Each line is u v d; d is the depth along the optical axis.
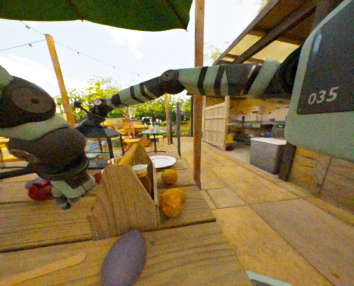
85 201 0.329
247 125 4.566
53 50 1.756
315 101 0.126
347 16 0.099
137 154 0.436
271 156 1.642
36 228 0.246
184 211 0.286
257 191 1.278
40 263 0.184
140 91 0.372
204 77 0.290
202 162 2.201
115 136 0.569
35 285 0.159
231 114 5.808
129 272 0.144
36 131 0.120
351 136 0.094
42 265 0.182
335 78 0.107
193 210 0.289
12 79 0.098
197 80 0.298
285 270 0.605
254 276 0.446
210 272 0.170
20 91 0.101
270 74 0.243
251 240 0.759
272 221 0.897
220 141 3.089
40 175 0.169
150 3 0.866
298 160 1.338
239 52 2.155
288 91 0.202
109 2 0.828
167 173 0.396
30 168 0.160
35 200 0.342
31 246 0.215
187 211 0.286
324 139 0.116
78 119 8.538
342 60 0.101
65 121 0.147
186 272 0.171
